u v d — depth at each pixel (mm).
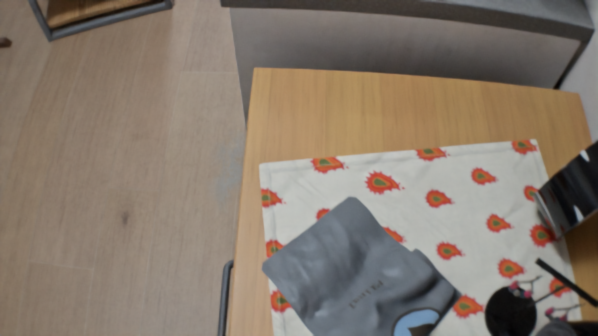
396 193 479
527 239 457
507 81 620
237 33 572
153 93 1563
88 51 1649
